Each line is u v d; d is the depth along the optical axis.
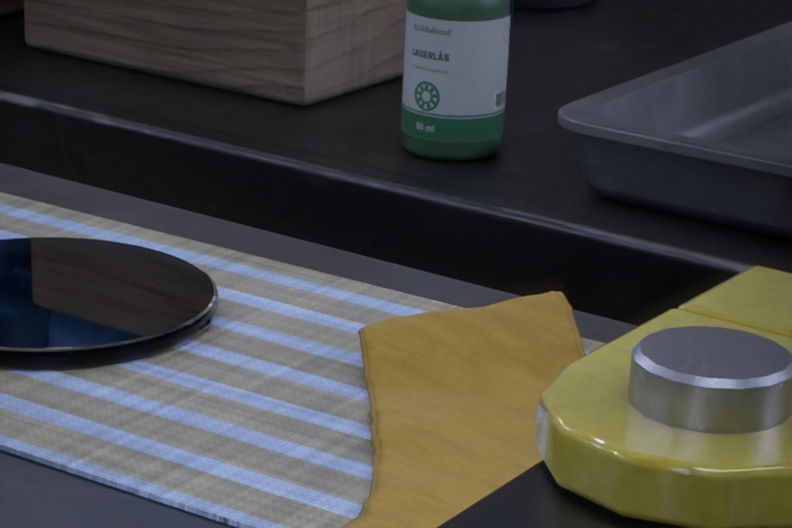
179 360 0.616
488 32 0.792
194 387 0.598
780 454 0.311
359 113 0.871
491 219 0.764
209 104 0.877
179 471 0.547
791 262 0.717
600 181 0.766
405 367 0.601
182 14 0.894
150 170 0.850
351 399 0.593
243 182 0.825
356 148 0.825
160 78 0.913
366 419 0.581
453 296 0.677
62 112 0.869
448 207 0.773
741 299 0.370
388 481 0.539
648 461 0.309
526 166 0.810
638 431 0.317
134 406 0.584
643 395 0.322
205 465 0.551
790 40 0.891
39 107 0.875
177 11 0.895
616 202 0.772
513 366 0.600
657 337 0.329
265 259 0.698
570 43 0.992
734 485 0.306
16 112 0.883
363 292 0.672
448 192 0.777
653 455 0.309
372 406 0.586
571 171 0.805
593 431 0.316
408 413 0.576
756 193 0.731
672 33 1.016
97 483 0.544
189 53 0.899
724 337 0.330
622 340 0.351
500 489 0.323
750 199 0.734
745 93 0.865
